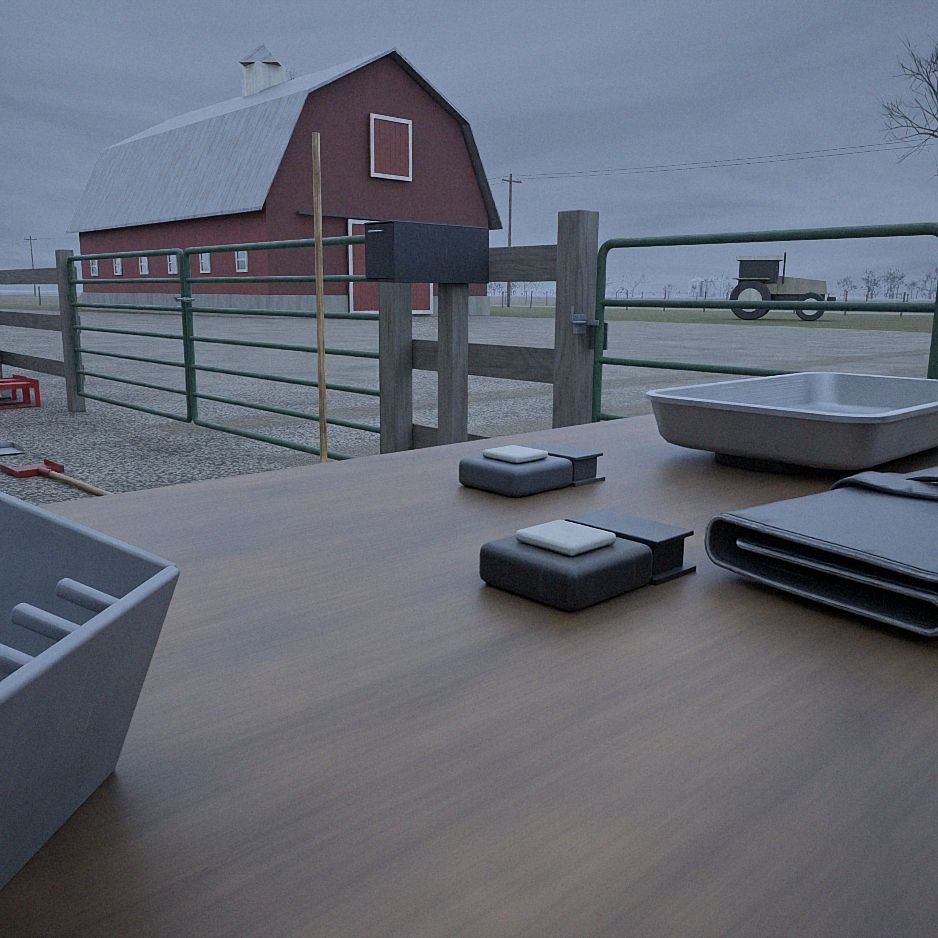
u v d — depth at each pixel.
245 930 0.136
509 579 0.287
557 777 0.180
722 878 0.149
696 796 0.174
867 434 0.444
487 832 0.161
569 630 0.259
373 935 0.135
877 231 2.402
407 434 4.099
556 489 0.446
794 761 0.187
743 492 0.443
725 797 0.173
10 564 0.174
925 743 0.195
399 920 0.139
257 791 0.174
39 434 6.102
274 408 4.900
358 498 0.423
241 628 0.258
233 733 0.197
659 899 0.144
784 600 0.286
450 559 0.327
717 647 0.247
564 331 3.218
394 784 0.177
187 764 0.184
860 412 0.658
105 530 0.363
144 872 0.150
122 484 4.547
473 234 3.375
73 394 7.190
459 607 0.277
